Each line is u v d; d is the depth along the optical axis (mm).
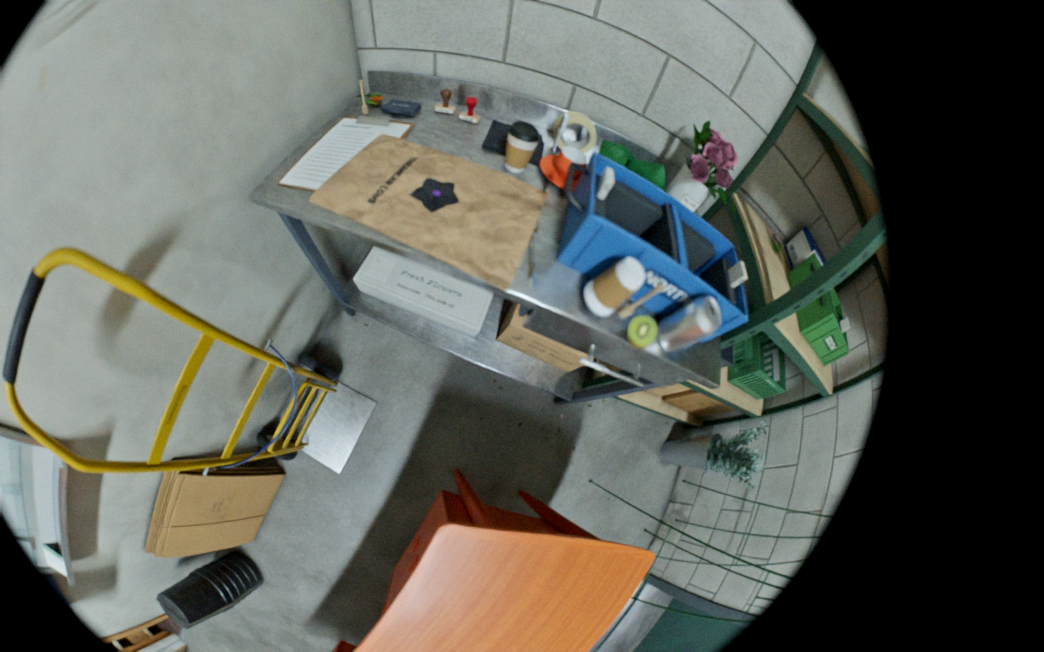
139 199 301
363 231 468
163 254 398
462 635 206
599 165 394
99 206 221
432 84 656
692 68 239
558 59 442
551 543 301
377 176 528
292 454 901
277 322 887
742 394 474
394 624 228
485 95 624
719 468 438
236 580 512
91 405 241
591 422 1012
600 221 311
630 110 447
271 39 371
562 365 924
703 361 324
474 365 1173
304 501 897
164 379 462
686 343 294
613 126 515
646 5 190
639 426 964
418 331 1062
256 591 600
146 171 292
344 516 874
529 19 381
